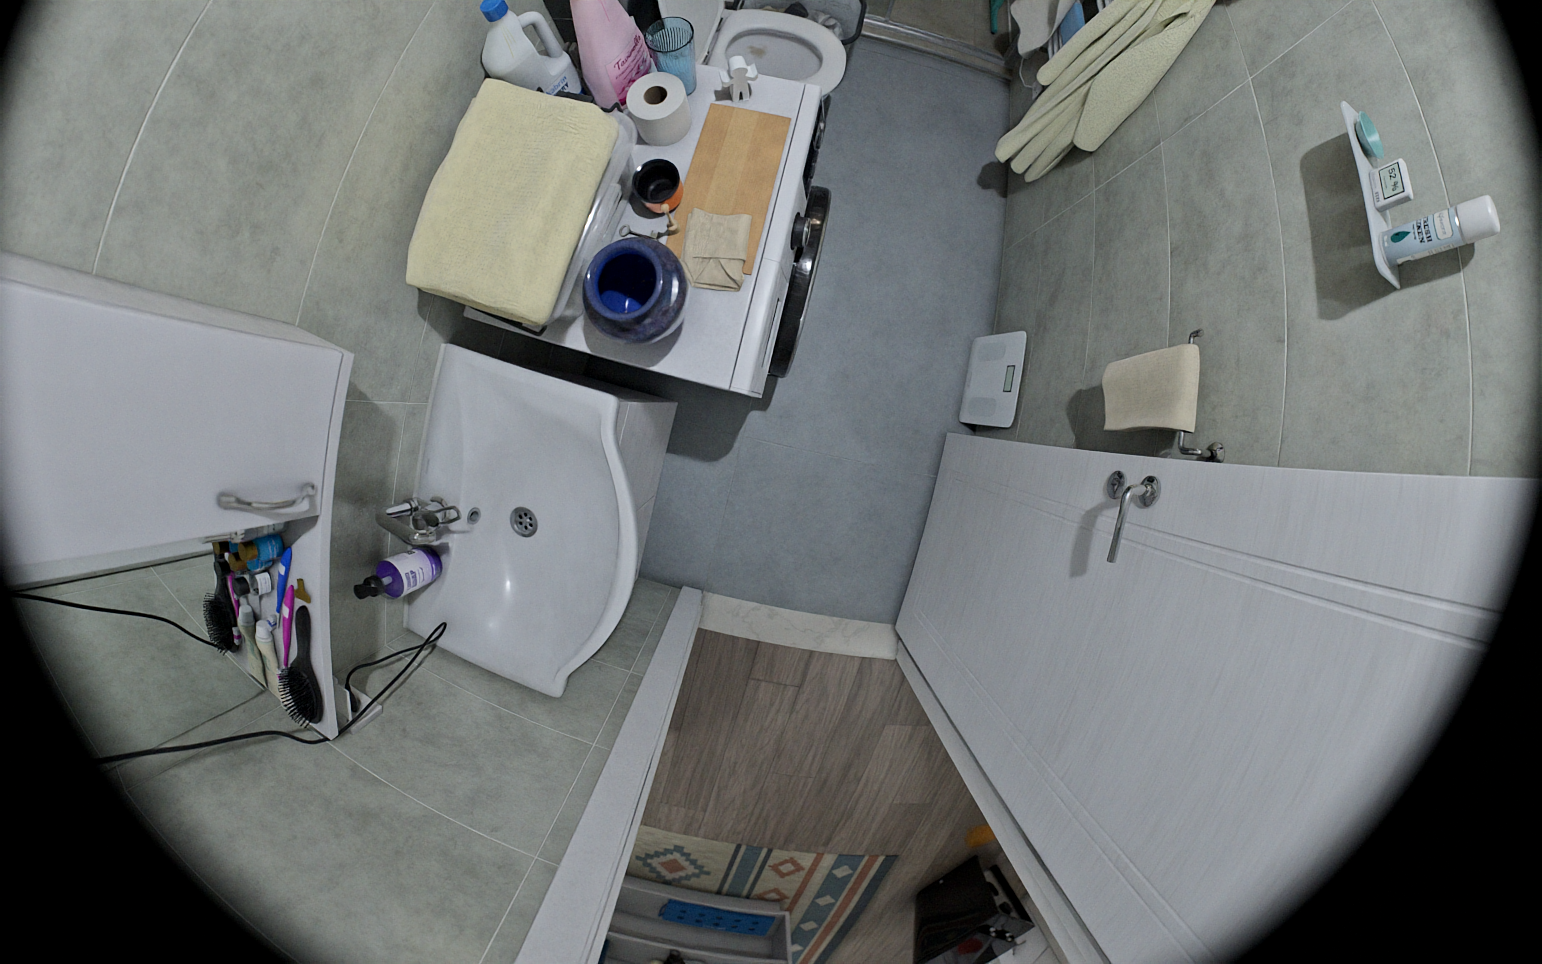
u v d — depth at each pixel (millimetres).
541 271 623
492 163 651
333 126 453
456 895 234
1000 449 1206
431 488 794
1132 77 855
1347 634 184
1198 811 230
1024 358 1410
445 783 413
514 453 886
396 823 297
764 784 1400
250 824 159
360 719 434
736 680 1494
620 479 809
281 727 327
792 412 1660
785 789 1395
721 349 834
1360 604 185
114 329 147
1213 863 162
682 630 1215
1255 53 514
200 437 234
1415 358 227
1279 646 262
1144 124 907
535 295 617
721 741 1442
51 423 91
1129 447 814
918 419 1653
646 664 1001
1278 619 281
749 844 1329
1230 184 615
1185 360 633
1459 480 118
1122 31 817
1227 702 291
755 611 1539
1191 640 399
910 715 1455
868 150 1816
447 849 297
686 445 1642
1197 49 685
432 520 688
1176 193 783
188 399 222
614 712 768
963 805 1349
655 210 846
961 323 1707
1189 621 419
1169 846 229
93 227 160
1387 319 276
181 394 214
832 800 1379
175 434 207
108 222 175
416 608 749
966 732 820
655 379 1678
